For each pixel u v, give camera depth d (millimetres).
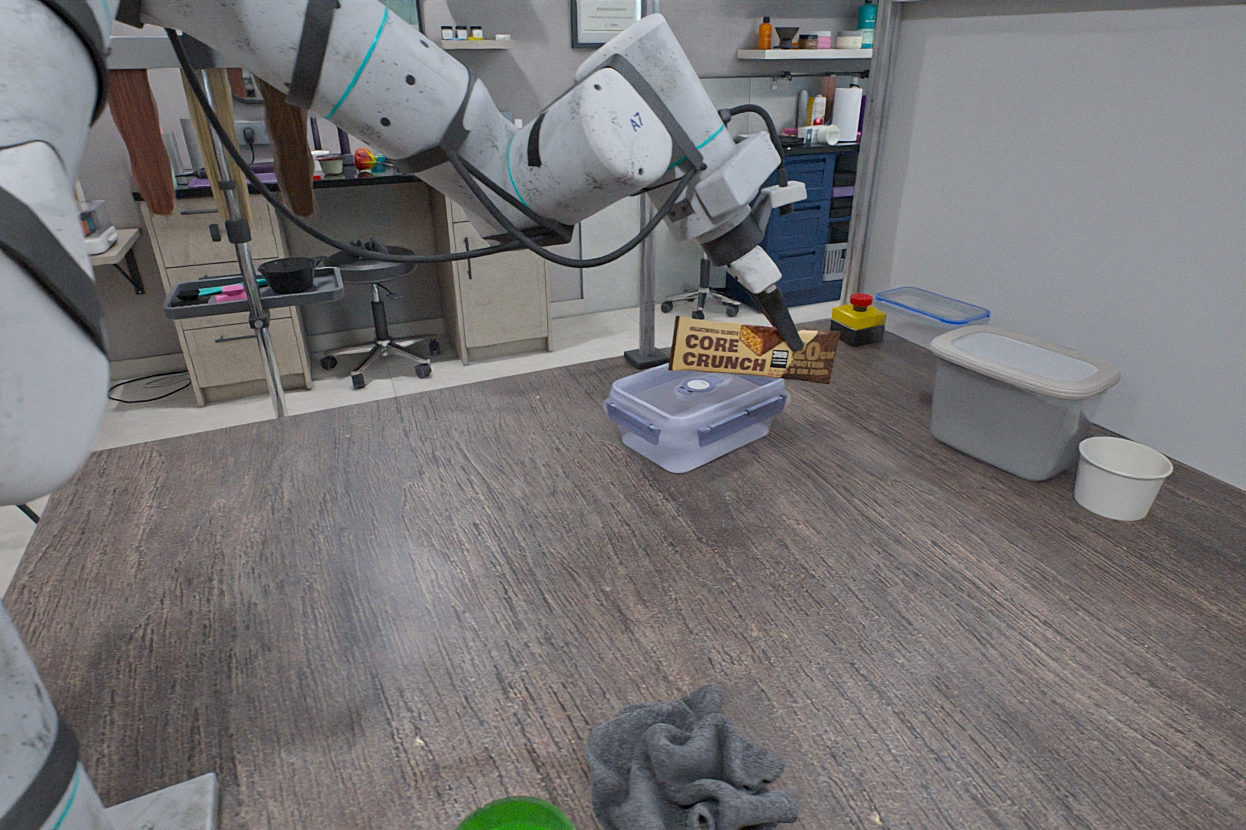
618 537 784
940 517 815
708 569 736
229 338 2630
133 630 662
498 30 3010
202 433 1001
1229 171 816
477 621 670
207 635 656
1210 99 820
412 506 839
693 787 480
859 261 1354
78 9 333
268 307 1658
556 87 3192
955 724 566
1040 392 812
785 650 637
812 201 3503
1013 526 799
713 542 776
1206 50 815
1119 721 568
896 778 525
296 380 2873
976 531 791
